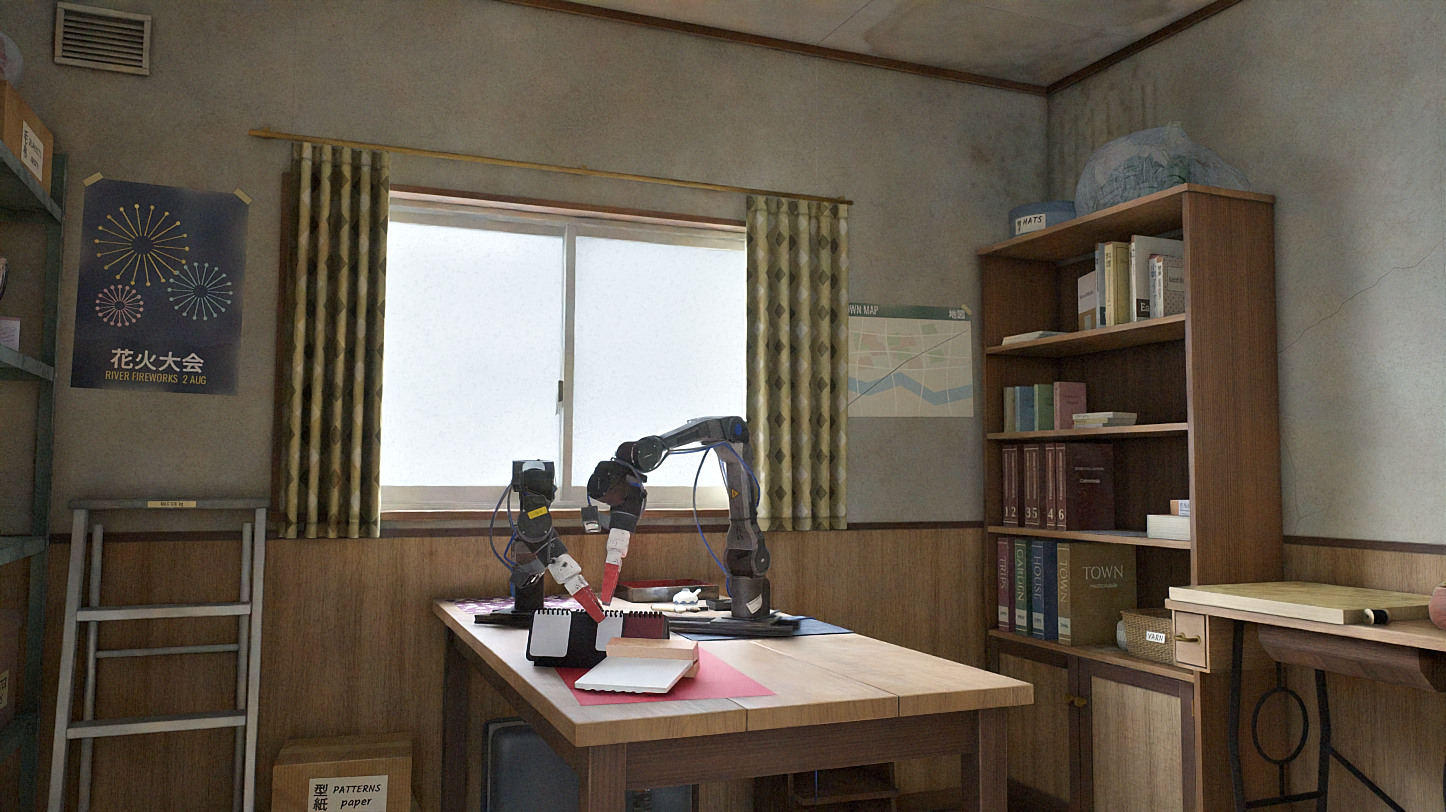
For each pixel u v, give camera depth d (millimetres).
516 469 2089
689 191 3176
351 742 2617
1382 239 2554
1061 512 3205
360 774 2458
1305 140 2758
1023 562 3311
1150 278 2976
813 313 3277
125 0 2628
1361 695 2564
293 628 2684
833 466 3281
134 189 2609
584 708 1511
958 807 3391
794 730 1595
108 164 2592
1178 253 3034
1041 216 3325
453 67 2928
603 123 3085
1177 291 2935
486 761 2653
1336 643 2249
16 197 2376
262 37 2744
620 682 1621
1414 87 2493
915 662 1899
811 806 3096
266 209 2723
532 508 1793
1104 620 3158
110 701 2522
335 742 2616
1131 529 3261
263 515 2585
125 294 2587
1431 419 2431
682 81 3189
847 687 1672
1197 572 2654
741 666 1849
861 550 3321
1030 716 3233
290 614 2684
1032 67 3525
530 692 1680
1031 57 3441
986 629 3437
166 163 2641
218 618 2621
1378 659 2163
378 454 2703
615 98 3104
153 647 2563
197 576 2609
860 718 1584
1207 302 2723
